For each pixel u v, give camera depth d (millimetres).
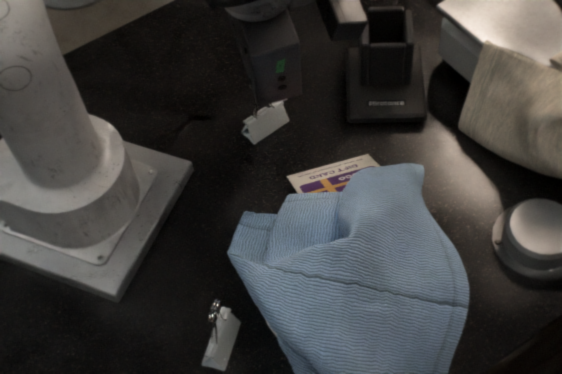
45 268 831
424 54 985
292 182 874
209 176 905
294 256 706
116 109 970
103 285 815
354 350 674
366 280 685
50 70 672
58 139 730
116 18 2349
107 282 817
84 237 821
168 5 1066
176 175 886
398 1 1040
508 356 769
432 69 971
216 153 922
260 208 876
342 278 674
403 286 710
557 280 803
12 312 826
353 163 889
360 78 930
